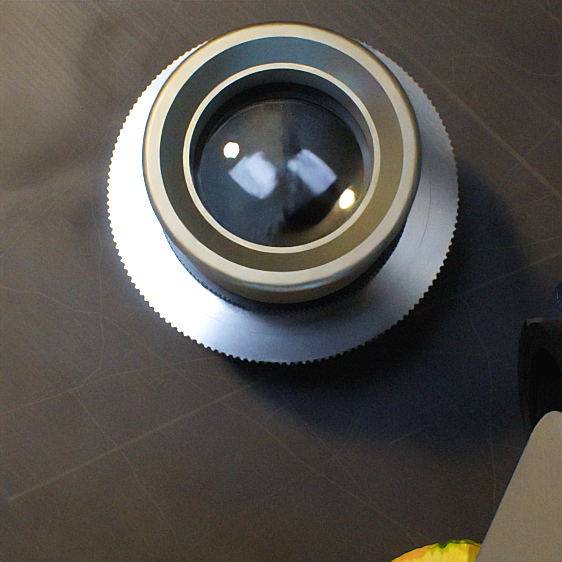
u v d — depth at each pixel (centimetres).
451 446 21.5
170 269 18.9
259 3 22.7
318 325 18.8
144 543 21.3
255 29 16.6
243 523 21.3
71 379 21.8
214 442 21.6
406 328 21.8
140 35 22.7
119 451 21.6
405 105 16.4
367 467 21.5
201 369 21.7
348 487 21.4
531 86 22.4
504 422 21.5
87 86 22.5
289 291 16.2
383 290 18.8
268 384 21.7
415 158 16.3
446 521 21.3
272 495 21.4
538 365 19.8
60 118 22.5
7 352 21.8
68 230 22.1
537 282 21.9
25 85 22.6
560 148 22.2
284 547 21.3
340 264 16.1
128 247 19.0
